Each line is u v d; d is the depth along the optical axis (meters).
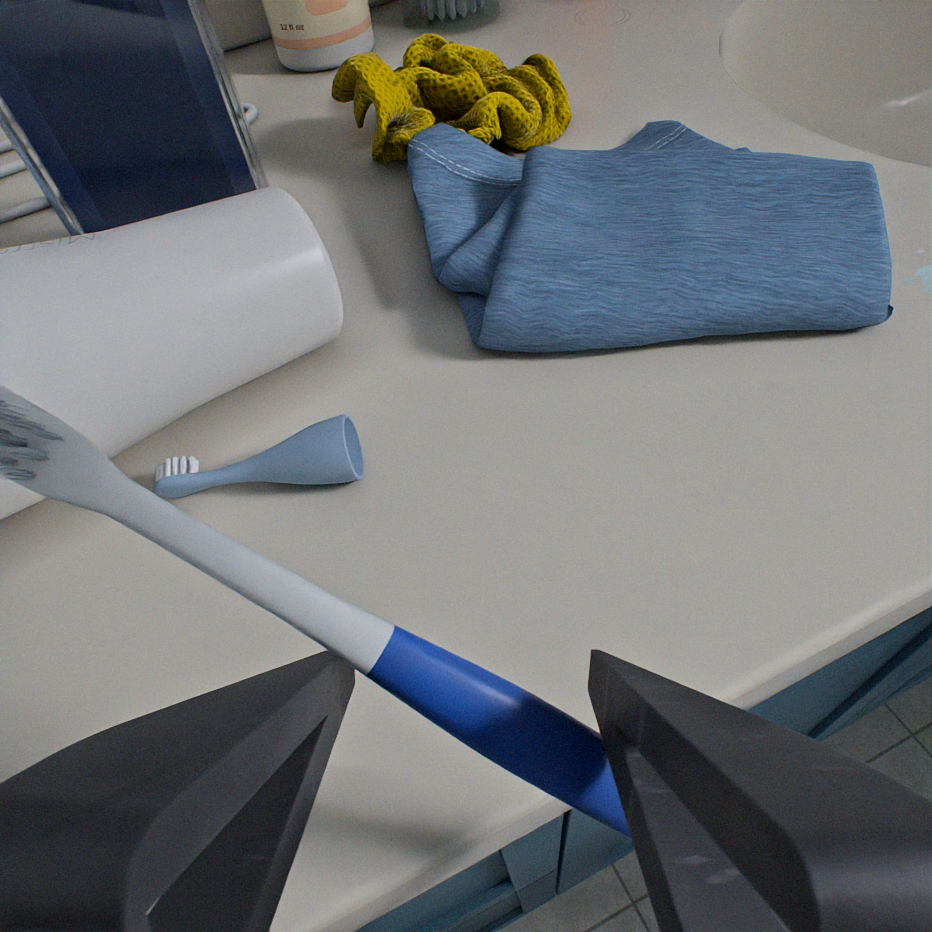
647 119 0.369
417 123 0.359
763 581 0.203
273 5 0.417
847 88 0.564
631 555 0.213
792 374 0.250
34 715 0.201
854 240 0.259
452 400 0.260
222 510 0.240
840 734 0.954
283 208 0.240
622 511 0.223
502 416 0.252
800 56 0.526
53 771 0.075
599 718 0.133
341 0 0.418
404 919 0.443
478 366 0.269
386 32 0.474
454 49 0.370
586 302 0.255
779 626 0.195
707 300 0.251
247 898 0.096
